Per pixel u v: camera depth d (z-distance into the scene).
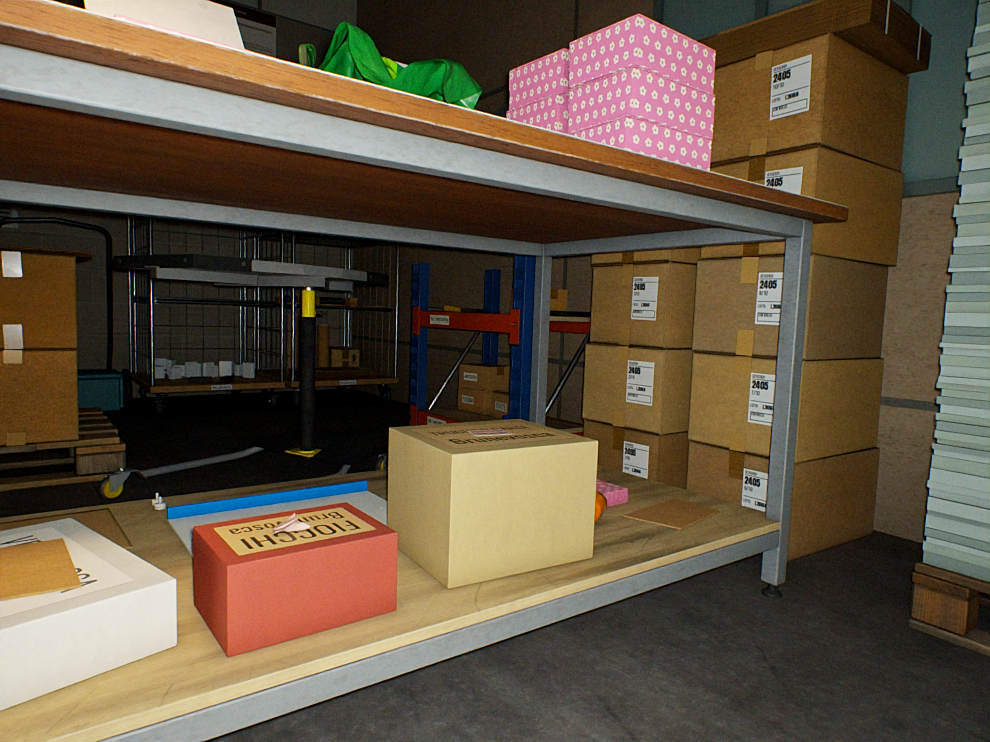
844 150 1.677
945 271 1.843
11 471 2.338
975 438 1.269
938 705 1.090
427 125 0.801
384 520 1.364
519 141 0.876
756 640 1.290
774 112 1.698
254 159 1.024
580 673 1.149
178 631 0.887
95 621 0.770
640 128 1.107
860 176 1.740
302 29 4.612
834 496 1.823
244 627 0.834
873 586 1.578
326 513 1.033
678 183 1.092
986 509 1.258
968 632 1.313
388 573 0.955
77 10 0.577
